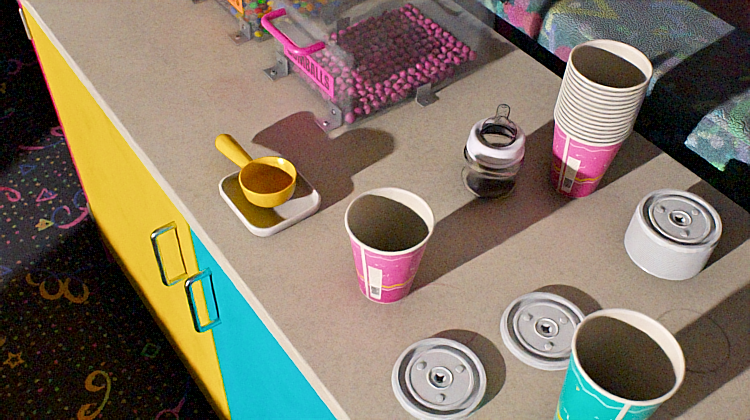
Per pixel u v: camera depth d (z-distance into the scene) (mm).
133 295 1852
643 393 686
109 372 1707
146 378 1701
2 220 1997
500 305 848
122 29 1173
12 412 1632
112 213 1524
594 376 721
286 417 1033
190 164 980
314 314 831
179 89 1080
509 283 869
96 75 1095
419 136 1032
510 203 954
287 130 1030
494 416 756
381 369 788
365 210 822
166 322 1559
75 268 1900
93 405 1651
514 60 1155
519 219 936
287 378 935
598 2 1183
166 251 1224
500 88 1108
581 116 858
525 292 861
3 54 2475
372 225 842
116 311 1818
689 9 1180
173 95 1071
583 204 957
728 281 882
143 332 1782
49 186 2086
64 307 1820
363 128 1039
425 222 809
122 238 1558
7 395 1658
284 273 867
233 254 883
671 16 1164
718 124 1008
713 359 809
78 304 1828
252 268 870
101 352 1741
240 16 1158
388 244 865
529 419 755
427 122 1052
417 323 828
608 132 861
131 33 1167
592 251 906
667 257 858
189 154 992
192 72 1107
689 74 1067
